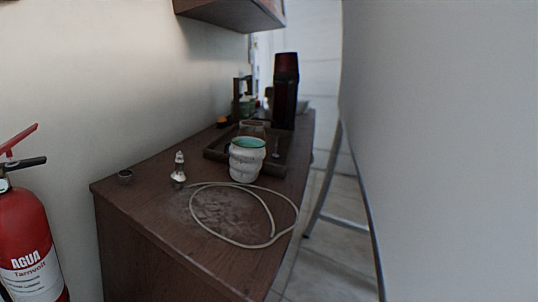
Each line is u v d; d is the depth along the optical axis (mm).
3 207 313
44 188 490
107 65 518
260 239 212
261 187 317
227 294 170
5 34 396
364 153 189
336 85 944
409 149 81
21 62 421
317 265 534
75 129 504
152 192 432
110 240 503
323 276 477
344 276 423
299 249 658
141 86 583
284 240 190
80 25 467
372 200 130
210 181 409
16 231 295
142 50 567
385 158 121
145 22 560
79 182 533
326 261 524
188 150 610
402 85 100
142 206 391
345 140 935
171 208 359
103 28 497
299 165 335
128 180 484
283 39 1272
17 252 297
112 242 493
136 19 543
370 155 164
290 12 1141
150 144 639
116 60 529
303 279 518
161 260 310
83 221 562
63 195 517
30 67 432
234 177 369
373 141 162
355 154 245
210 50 764
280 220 226
